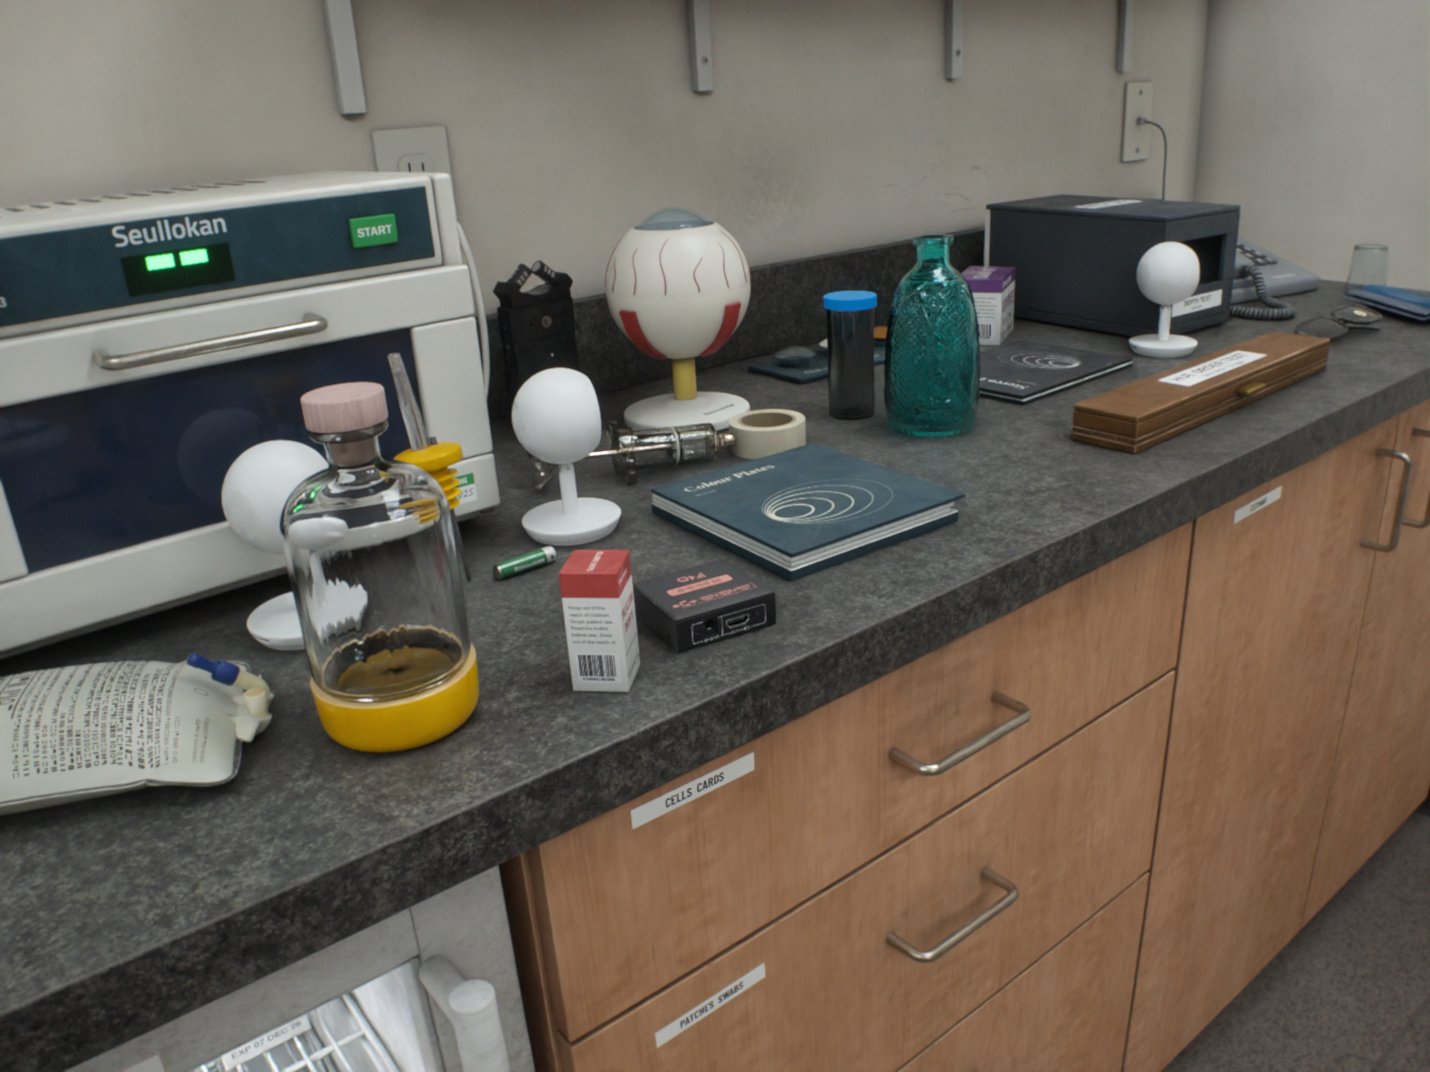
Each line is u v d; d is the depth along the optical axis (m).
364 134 0.937
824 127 1.254
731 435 0.911
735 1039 0.689
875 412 1.020
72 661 0.634
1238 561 0.960
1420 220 1.516
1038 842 0.867
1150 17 1.582
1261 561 0.992
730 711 0.568
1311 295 1.432
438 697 0.520
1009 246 1.349
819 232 1.292
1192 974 1.174
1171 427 0.895
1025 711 0.738
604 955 0.594
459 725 0.538
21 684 0.521
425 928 0.545
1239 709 1.052
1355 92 1.535
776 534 0.706
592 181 1.088
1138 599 0.862
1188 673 0.956
